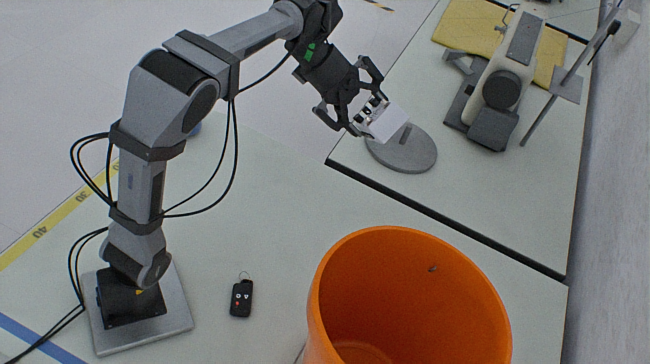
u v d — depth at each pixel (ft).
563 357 3.544
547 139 5.012
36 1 8.789
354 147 4.278
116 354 2.675
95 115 7.376
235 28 2.295
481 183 4.351
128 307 2.707
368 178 4.087
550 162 4.775
